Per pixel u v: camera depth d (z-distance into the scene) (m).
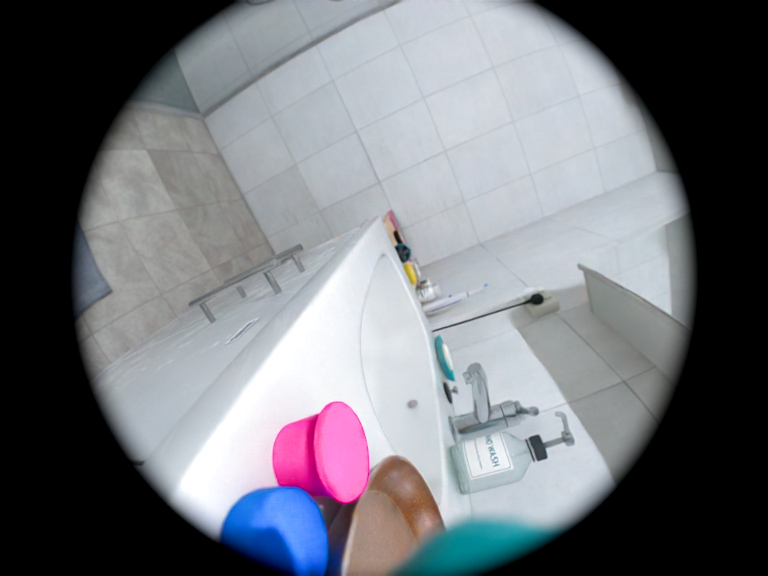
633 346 0.531
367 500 0.147
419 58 1.312
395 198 1.568
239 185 1.610
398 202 1.574
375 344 0.645
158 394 0.198
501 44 1.250
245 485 0.089
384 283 0.632
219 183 1.452
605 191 1.448
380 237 0.564
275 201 1.628
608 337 0.590
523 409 0.427
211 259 1.209
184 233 1.107
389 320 0.659
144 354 0.434
